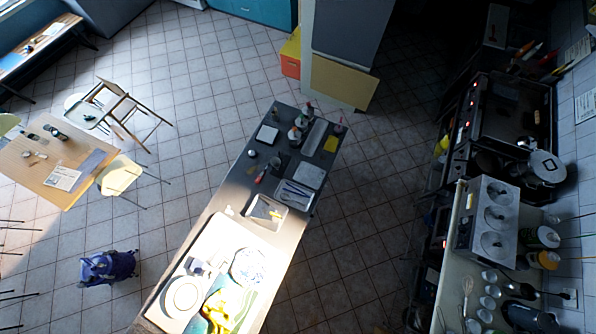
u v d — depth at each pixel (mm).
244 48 3789
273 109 2185
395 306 2131
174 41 3865
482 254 1420
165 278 1580
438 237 1961
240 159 1962
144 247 2486
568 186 1658
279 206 1788
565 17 2429
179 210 2655
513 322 1418
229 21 4081
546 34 2522
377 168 2871
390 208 2658
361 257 2437
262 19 3843
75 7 3421
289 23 3678
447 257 1620
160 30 3984
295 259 2431
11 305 2262
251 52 3749
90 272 2024
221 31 3969
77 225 2586
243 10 3856
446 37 3888
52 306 2257
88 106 2357
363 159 2925
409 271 2379
